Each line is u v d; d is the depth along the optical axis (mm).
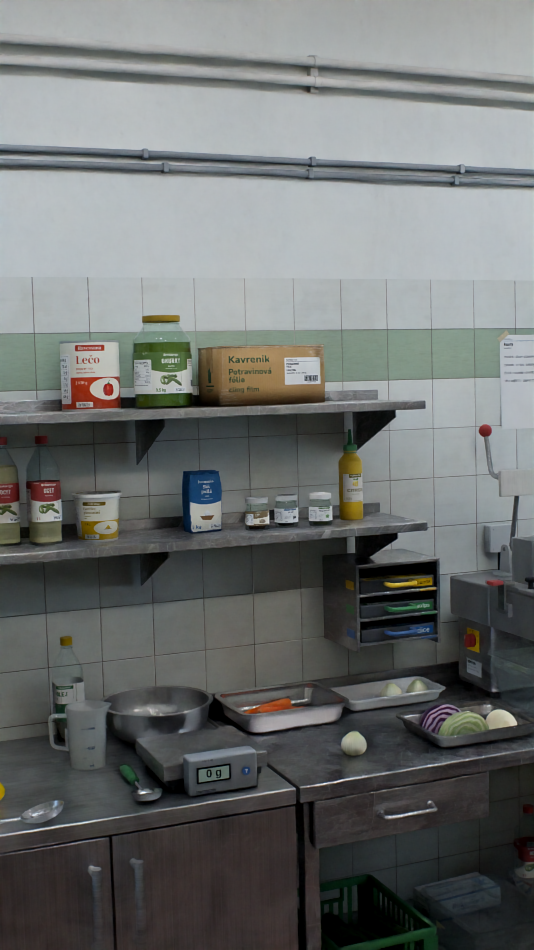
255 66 3430
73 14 3226
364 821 2912
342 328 3583
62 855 2631
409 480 3703
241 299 3457
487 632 3560
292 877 2847
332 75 3521
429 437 3719
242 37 3410
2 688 3272
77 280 3275
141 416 3046
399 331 3656
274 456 3528
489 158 3739
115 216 3307
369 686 3628
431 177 3642
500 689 3563
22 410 3219
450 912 3596
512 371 3815
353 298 3590
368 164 3558
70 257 3268
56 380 3272
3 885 2585
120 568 3375
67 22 3221
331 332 3571
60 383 3277
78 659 3347
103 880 2670
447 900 3589
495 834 3911
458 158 3698
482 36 3701
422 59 3629
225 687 3519
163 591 3427
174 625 3447
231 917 2794
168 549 3097
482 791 3035
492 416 3800
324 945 3134
